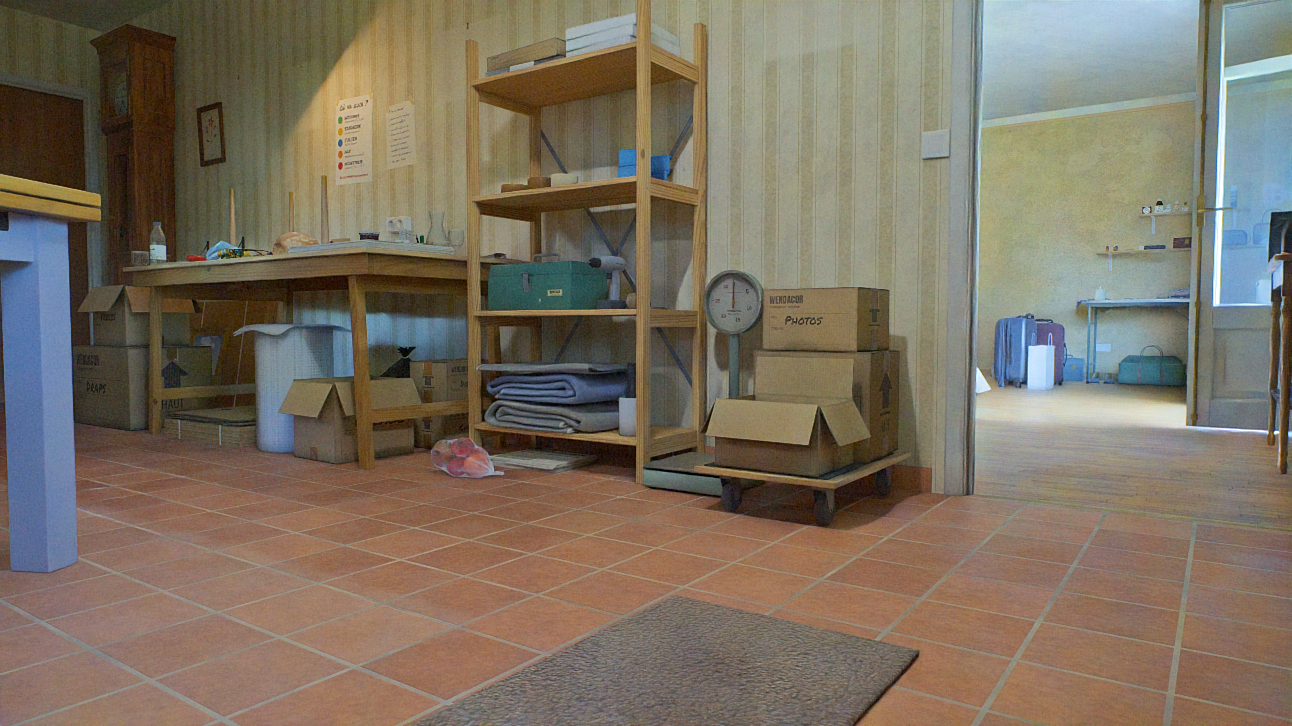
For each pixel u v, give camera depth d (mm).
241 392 4121
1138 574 1683
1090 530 2043
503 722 1038
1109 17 5321
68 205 1684
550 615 1444
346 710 1089
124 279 5009
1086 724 1052
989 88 6924
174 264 3496
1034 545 1904
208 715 1074
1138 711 1088
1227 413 3956
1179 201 7105
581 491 2513
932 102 2458
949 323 2442
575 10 3232
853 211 2611
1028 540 1948
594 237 3219
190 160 5003
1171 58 6140
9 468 1685
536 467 2857
